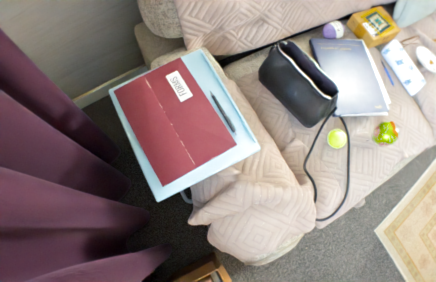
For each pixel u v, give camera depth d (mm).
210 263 829
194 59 749
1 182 289
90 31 999
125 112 693
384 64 1015
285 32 945
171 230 1267
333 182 863
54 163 616
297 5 877
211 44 906
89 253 762
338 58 945
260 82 950
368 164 889
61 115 740
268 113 921
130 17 1045
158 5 697
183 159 664
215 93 722
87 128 904
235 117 705
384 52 1000
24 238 435
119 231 970
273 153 783
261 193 674
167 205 1298
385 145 824
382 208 1309
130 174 1333
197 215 726
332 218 873
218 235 750
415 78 926
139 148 677
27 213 340
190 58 750
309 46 1035
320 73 802
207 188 752
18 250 429
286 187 710
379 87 925
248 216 707
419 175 1360
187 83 720
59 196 435
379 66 1004
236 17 801
